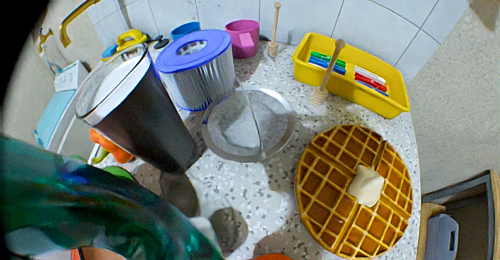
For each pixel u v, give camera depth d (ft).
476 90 0.596
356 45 0.824
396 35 0.637
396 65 0.835
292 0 0.634
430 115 1.099
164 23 0.765
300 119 0.733
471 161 1.286
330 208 0.559
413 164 0.742
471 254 1.610
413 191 0.688
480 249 1.422
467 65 0.502
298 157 0.670
